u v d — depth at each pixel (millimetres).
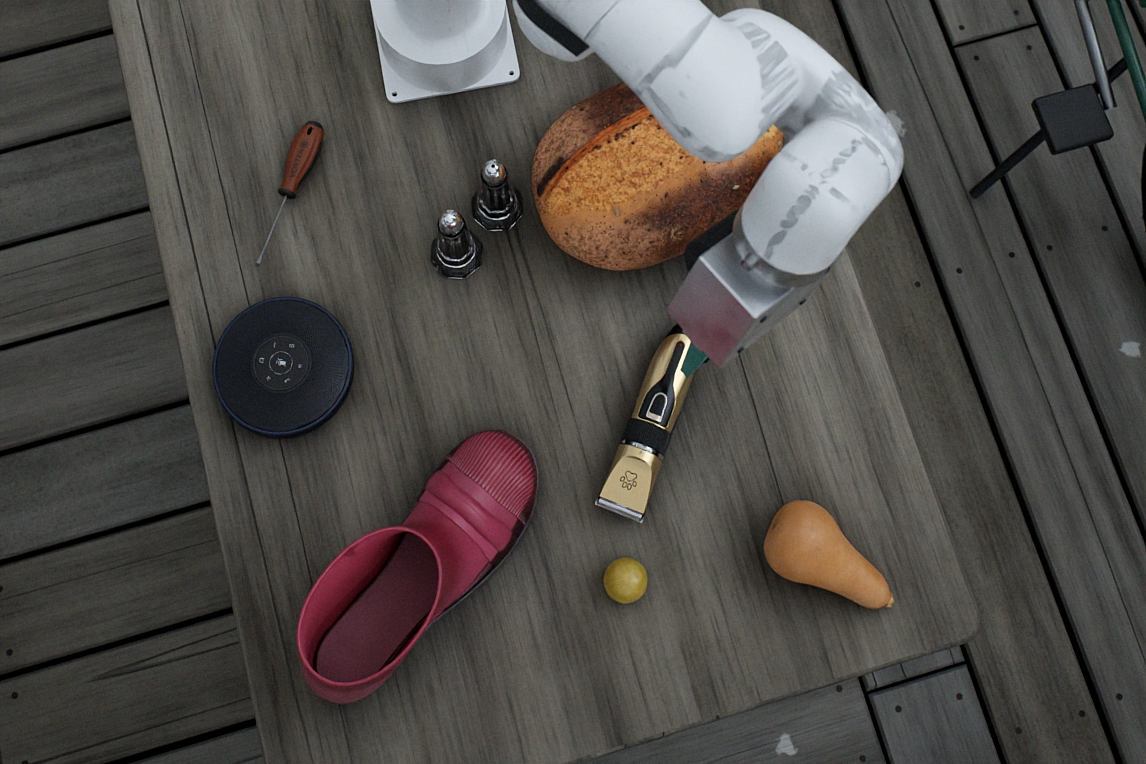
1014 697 2292
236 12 1706
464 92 1678
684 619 1500
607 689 1478
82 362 2446
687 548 1522
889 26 2645
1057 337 2470
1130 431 2422
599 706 1473
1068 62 2627
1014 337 2469
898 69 2620
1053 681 2300
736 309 1267
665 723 1468
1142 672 2304
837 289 1609
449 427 1559
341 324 1592
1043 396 2439
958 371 2452
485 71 1667
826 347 1588
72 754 2256
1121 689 2296
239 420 1534
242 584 1507
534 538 1524
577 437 1556
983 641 2318
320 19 1704
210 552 2352
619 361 1582
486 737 1463
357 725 1466
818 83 1240
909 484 1544
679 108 1207
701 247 1311
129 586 2334
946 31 2651
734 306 1267
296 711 1469
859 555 1488
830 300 1605
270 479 1540
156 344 2456
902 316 2480
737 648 1491
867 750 2266
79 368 2443
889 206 2541
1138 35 2644
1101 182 2556
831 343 1590
